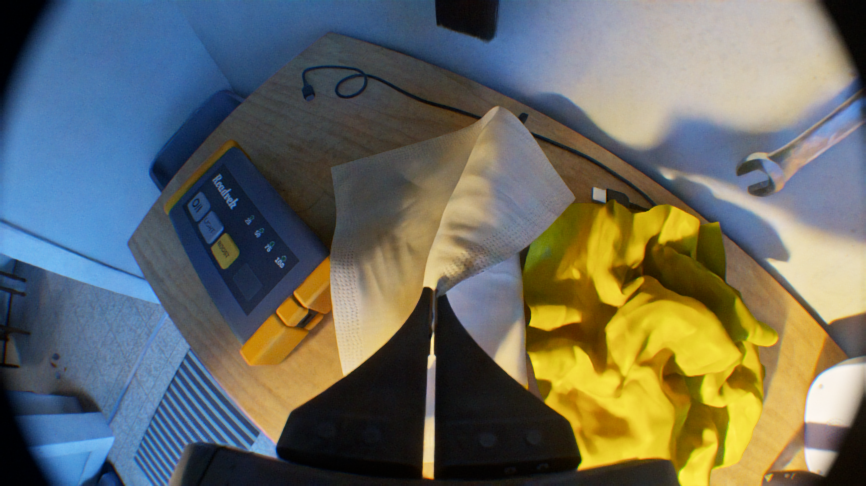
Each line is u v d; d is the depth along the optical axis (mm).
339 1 291
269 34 432
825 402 120
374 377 83
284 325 163
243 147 257
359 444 61
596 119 246
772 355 167
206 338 194
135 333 1051
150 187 740
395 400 75
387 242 186
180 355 1023
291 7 339
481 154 183
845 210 109
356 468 60
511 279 191
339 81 277
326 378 185
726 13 103
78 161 477
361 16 298
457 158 233
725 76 134
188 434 897
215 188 199
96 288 1134
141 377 976
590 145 244
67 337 1023
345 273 169
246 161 208
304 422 65
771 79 109
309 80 285
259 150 254
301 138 256
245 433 916
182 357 1020
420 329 107
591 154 241
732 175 183
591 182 231
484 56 263
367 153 246
